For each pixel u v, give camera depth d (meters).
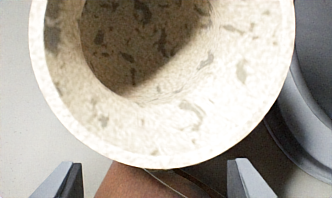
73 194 0.111
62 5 0.185
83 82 0.199
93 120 0.193
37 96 0.306
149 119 0.210
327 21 0.278
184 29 0.285
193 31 0.276
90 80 0.204
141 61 0.296
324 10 0.280
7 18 0.294
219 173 0.345
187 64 0.269
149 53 0.298
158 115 0.213
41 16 0.177
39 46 0.179
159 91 0.262
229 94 0.211
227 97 0.210
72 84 0.192
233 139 0.202
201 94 0.218
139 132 0.203
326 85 0.300
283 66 0.200
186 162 0.199
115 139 0.194
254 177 0.109
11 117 0.305
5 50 0.297
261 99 0.202
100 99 0.203
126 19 0.302
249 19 0.207
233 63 0.214
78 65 0.200
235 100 0.208
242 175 0.110
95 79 0.209
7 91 0.302
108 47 0.298
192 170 0.340
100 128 0.193
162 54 0.293
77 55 0.201
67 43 0.194
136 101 0.224
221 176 0.345
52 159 0.316
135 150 0.195
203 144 0.201
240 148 0.345
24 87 0.304
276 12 0.197
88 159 0.321
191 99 0.219
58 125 0.313
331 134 0.347
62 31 0.189
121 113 0.206
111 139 0.193
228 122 0.204
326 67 0.290
